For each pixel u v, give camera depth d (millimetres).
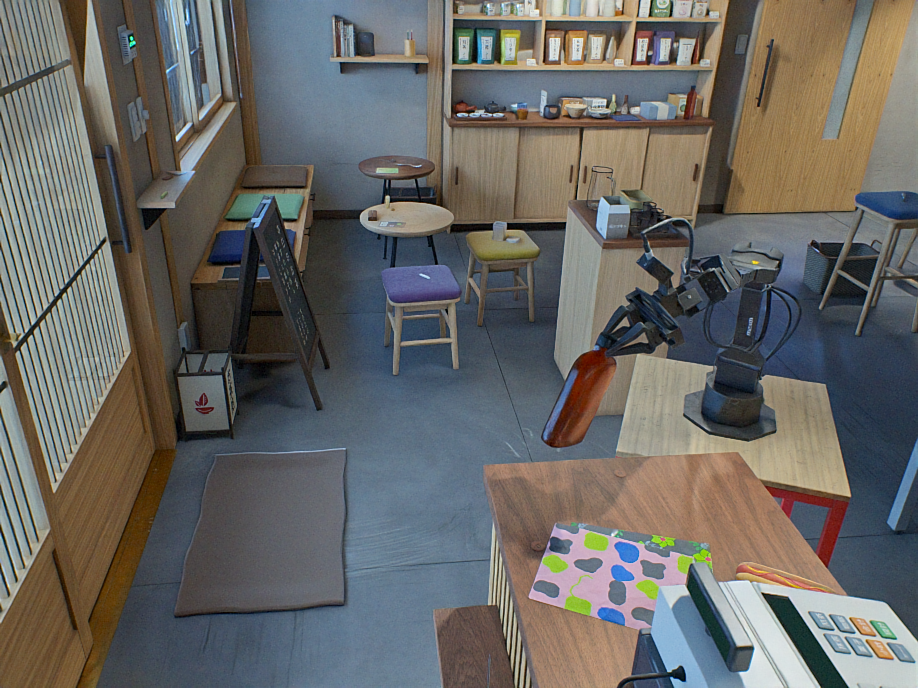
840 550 2634
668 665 949
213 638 2240
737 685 844
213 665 2159
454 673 1341
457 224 5378
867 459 3104
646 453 1667
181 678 2121
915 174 5947
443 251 5035
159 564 2494
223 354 3134
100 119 2444
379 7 4938
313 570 2473
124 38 2557
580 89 5322
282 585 2413
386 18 4973
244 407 3322
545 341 3939
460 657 1370
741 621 923
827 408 1850
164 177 2905
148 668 2147
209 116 4324
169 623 2285
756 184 5776
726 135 5616
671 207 5482
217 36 4611
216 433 3146
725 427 1749
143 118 2766
